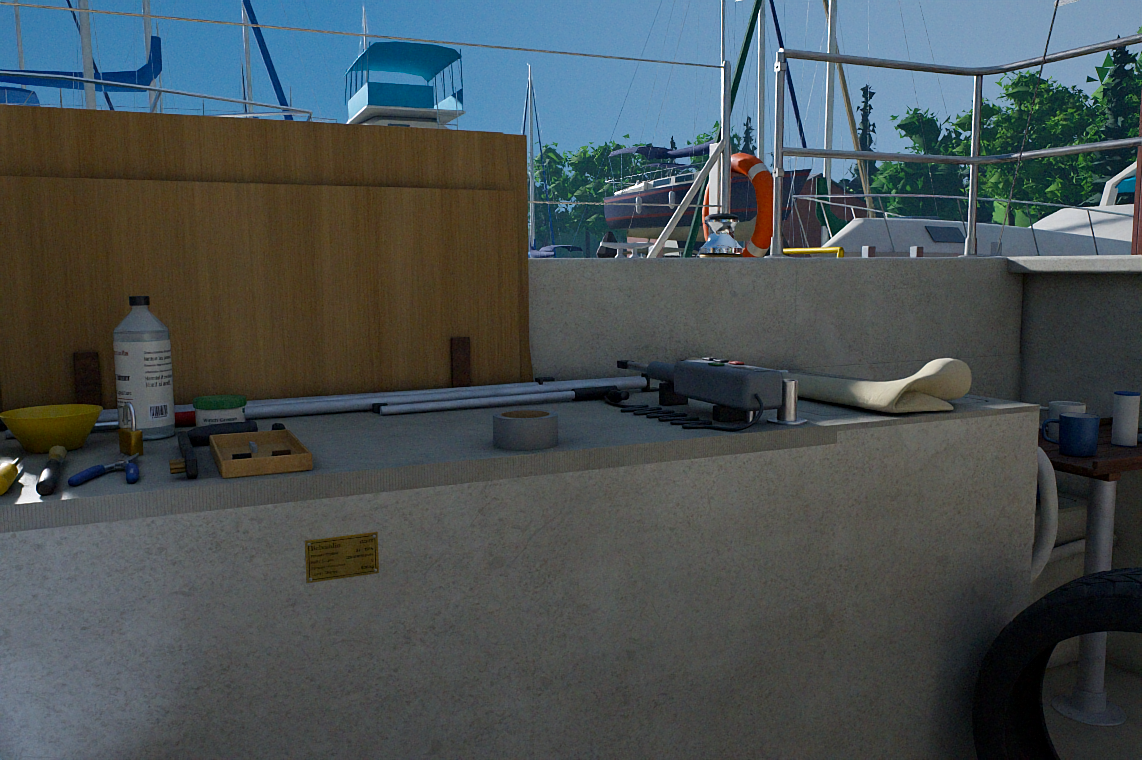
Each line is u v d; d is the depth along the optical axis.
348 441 1.538
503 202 2.053
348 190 1.911
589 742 1.521
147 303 1.562
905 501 1.755
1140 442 2.337
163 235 1.777
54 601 1.171
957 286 2.782
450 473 1.372
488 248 2.050
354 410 1.845
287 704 1.308
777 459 1.620
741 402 1.631
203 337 1.826
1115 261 2.543
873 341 2.669
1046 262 2.735
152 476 1.289
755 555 1.622
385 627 1.356
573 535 1.468
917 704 1.826
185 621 1.239
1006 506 1.871
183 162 1.825
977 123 2.943
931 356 2.768
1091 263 2.607
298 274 1.888
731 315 2.456
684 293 2.389
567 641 1.484
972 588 1.855
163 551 1.219
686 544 1.559
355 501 1.318
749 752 1.663
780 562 1.646
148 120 1.792
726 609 1.608
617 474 1.490
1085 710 2.395
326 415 1.810
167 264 1.785
